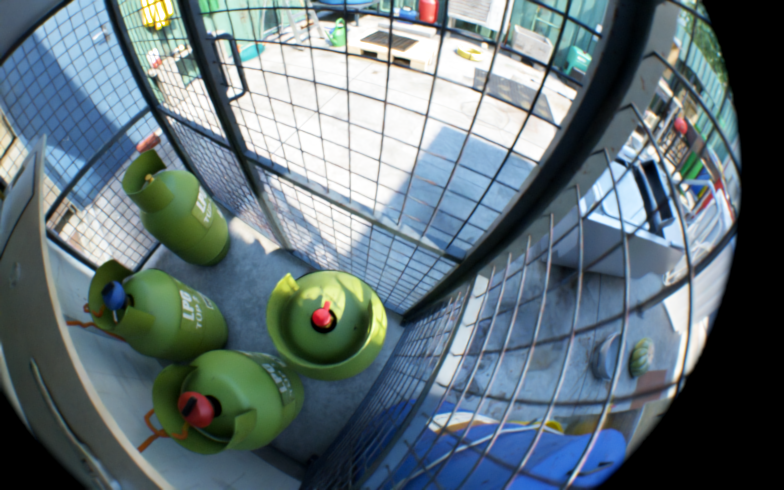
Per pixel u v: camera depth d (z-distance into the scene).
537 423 0.353
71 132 1.026
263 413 0.371
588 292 0.783
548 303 0.817
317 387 0.721
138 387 0.380
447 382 0.254
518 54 0.158
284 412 0.411
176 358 0.536
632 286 0.680
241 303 0.942
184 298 0.605
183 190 0.786
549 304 0.813
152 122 1.738
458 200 1.240
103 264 0.460
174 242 0.783
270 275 1.028
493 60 0.174
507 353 0.721
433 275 1.000
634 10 0.052
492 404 0.586
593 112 0.131
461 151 0.261
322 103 1.838
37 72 0.600
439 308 0.557
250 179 0.685
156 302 0.513
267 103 1.888
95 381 0.242
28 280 0.120
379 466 0.175
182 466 0.197
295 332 0.475
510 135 1.560
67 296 0.401
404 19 0.196
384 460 0.182
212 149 1.582
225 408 0.342
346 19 0.224
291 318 0.497
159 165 0.808
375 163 1.430
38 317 0.096
